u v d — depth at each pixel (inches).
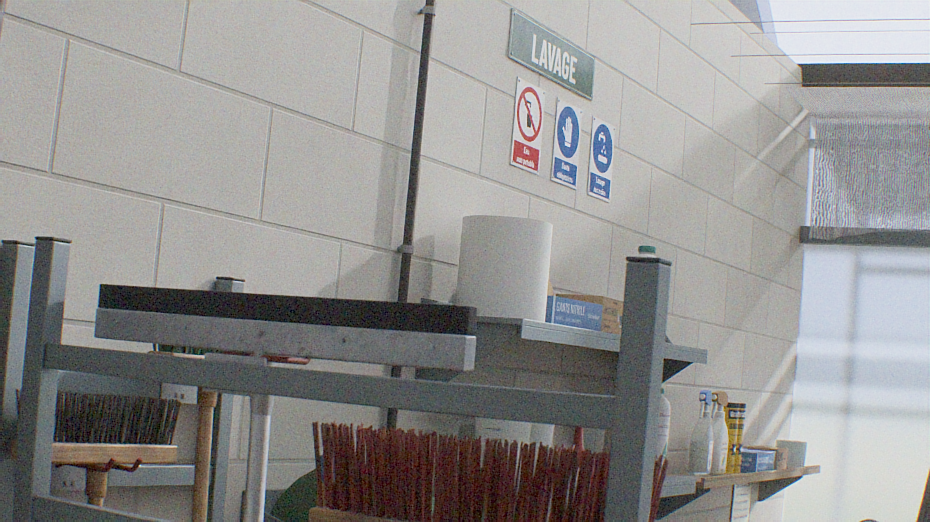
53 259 66.86
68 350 65.68
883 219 200.36
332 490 59.98
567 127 135.03
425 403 55.52
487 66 120.49
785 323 206.70
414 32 109.62
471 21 117.72
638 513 50.39
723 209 178.29
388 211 107.22
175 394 83.61
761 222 193.62
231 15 89.36
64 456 70.98
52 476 74.37
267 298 63.47
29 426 66.20
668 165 160.00
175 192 85.29
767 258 196.84
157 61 83.22
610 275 145.84
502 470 55.77
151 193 83.32
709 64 172.14
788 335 208.51
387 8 105.99
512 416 53.56
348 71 101.67
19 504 66.02
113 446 74.41
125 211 81.32
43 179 75.19
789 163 205.93
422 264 111.98
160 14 83.21
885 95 187.97
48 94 75.19
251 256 92.35
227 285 88.30
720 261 177.86
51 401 66.94
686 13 164.41
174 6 84.32
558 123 133.20
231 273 90.52
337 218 101.16
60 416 72.36
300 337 62.20
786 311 206.93
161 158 84.00
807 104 199.13
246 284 91.97
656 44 155.79
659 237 158.11
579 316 120.82
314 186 98.47
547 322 116.85
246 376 60.08
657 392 51.49
